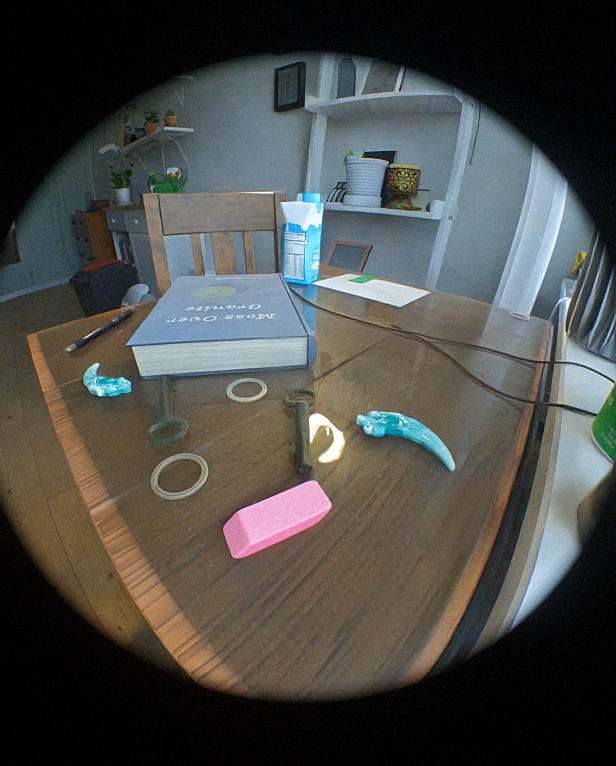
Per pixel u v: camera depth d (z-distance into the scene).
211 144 1.539
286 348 0.252
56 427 0.191
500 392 0.235
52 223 2.983
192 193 0.593
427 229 0.993
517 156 0.708
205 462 0.165
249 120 1.296
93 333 0.300
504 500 0.154
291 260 0.496
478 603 0.169
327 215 1.245
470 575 0.119
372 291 0.491
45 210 2.844
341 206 0.934
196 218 0.616
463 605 0.108
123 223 1.994
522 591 0.099
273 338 0.242
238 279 0.401
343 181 1.128
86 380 0.223
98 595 0.657
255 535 0.123
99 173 2.908
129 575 0.115
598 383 0.237
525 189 0.739
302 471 0.162
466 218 0.892
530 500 0.161
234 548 0.122
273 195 0.660
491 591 0.215
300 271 0.503
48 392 0.226
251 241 0.686
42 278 3.148
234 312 0.287
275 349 0.251
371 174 0.846
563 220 0.702
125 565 0.118
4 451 1.040
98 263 1.921
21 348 1.852
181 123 1.637
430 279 0.884
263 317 0.278
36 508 0.850
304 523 0.131
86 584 0.675
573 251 0.718
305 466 0.165
